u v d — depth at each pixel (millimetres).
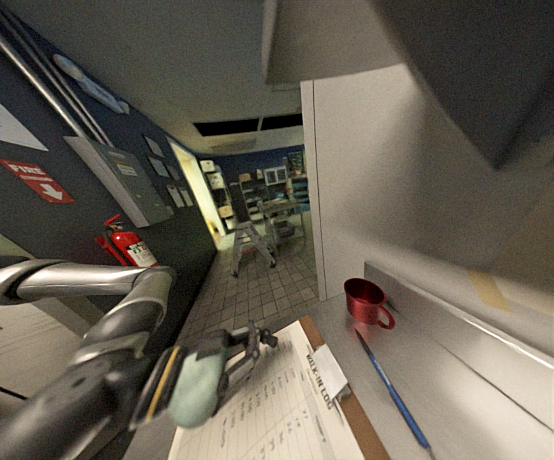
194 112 1958
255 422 243
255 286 1740
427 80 131
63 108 994
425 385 254
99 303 861
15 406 858
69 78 1184
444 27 122
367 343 308
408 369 270
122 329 211
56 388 160
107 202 1053
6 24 971
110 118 1364
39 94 974
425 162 250
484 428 225
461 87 142
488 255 222
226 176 4385
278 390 266
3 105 831
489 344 237
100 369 172
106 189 1079
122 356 187
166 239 1508
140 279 418
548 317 205
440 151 233
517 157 182
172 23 1085
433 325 294
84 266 438
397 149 282
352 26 142
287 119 2640
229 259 2593
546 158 171
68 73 1142
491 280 224
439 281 280
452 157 224
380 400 244
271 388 270
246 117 2296
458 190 226
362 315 331
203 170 3552
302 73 174
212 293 1787
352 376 269
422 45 121
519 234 196
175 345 1271
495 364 241
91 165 1029
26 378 826
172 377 183
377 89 295
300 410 243
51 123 956
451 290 270
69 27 1105
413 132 256
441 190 241
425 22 117
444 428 224
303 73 174
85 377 166
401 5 110
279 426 235
